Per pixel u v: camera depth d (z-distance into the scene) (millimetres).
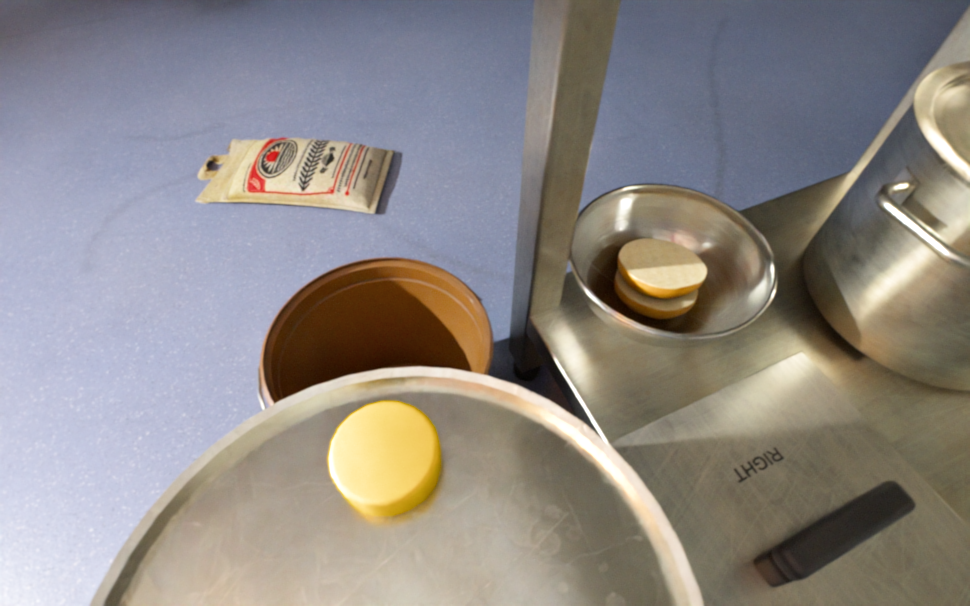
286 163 873
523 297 554
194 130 986
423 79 1091
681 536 428
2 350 715
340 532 274
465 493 286
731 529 432
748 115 1038
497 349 728
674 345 485
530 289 527
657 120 1025
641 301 533
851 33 1222
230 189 875
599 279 578
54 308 755
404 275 581
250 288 780
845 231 521
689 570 255
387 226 855
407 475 268
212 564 264
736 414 490
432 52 1149
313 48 1151
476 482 289
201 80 1077
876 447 474
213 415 667
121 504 604
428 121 1012
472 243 837
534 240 471
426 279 577
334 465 271
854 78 1117
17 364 703
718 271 568
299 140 914
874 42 1201
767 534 430
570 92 354
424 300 605
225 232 843
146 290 776
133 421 661
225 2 1259
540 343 558
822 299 557
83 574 563
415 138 983
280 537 272
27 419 660
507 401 317
